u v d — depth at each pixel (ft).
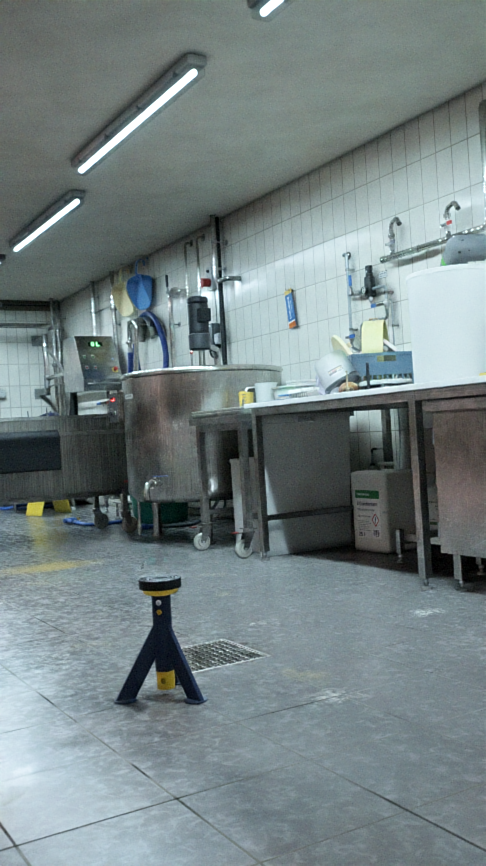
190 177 18.676
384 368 14.634
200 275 23.454
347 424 16.131
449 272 11.469
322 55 12.992
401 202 16.329
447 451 11.088
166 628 7.379
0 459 18.895
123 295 27.796
